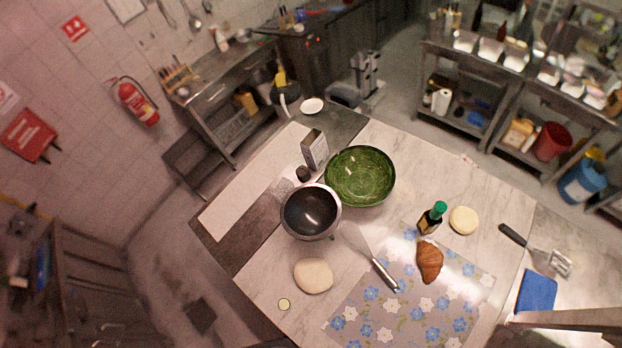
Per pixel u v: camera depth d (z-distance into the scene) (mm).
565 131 1203
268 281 704
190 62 1735
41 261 946
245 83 2333
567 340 371
